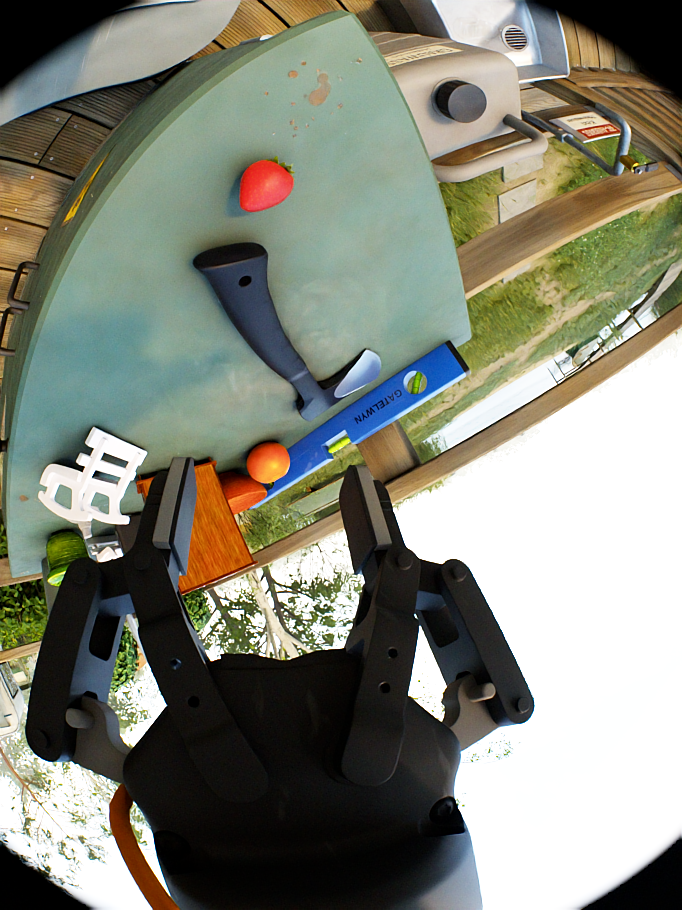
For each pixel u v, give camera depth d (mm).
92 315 124
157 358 187
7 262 344
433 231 183
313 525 535
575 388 342
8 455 162
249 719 51
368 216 153
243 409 322
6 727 1402
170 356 193
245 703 54
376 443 490
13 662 4971
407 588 84
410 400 420
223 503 372
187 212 103
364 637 73
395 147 105
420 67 144
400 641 67
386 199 143
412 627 70
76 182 250
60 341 122
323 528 526
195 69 87
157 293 139
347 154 104
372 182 127
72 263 89
